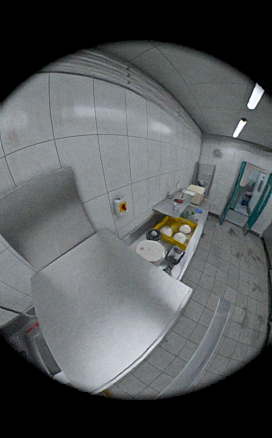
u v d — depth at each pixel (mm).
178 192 1707
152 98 490
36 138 210
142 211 1113
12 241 239
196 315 953
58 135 278
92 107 301
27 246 310
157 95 496
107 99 316
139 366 436
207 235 2291
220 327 684
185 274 1561
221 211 2705
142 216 1156
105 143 482
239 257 1583
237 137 1270
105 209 710
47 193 335
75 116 278
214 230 2414
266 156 967
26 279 339
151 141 752
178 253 840
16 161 186
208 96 432
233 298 969
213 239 2155
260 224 1773
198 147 2002
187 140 1324
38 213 328
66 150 347
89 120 339
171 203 1355
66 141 323
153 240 1033
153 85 369
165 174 1185
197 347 548
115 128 470
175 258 835
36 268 398
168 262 962
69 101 206
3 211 184
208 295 1162
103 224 750
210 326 798
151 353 594
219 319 838
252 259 1426
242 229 2297
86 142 400
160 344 694
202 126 1413
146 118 581
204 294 1195
